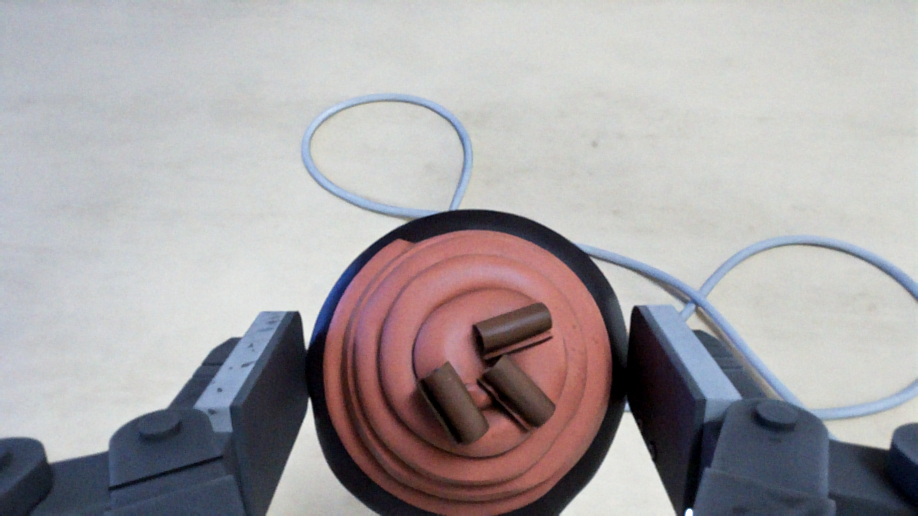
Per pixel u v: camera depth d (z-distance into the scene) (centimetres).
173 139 44.3
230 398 9.7
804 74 51.2
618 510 27.9
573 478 13.0
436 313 11.2
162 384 31.6
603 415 12.8
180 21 54.9
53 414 30.4
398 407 11.0
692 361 10.5
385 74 50.2
